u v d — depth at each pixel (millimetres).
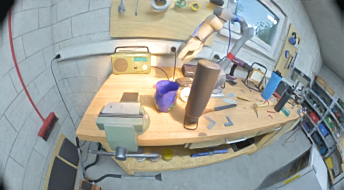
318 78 1218
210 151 1059
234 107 584
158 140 366
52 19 300
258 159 1205
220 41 793
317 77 1254
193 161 952
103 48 646
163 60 858
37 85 375
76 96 897
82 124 328
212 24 366
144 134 364
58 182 390
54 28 370
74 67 695
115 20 537
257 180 939
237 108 581
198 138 401
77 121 1044
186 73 745
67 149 658
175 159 947
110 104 261
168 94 385
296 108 870
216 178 1003
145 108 466
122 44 667
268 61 960
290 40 668
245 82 989
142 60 647
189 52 489
